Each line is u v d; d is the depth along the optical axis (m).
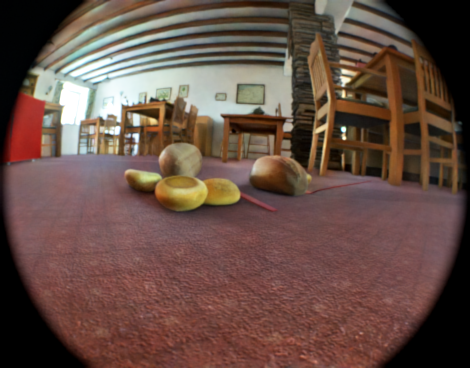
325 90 1.078
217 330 0.082
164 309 0.092
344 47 2.800
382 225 0.243
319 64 1.088
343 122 1.271
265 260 0.159
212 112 4.925
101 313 0.075
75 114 4.986
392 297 0.091
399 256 0.146
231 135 4.924
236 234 0.213
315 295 0.110
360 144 0.991
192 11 2.322
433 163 1.344
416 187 0.892
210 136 4.860
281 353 0.067
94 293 0.089
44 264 0.094
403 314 0.072
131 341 0.064
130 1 1.870
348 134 1.905
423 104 0.693
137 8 2.004
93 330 0.062
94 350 0.050
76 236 0.154
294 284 0.124
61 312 0.062
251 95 4.724
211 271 0.138
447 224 0.215
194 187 0.274
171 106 2.838
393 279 0.112
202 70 4.828
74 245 0.136
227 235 0.209
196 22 2.735
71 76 4.081
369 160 1.482
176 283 0.119
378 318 0.077
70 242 0.139
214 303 0.103
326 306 0.098
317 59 1.099
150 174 0.371
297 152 2.057
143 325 0.077
